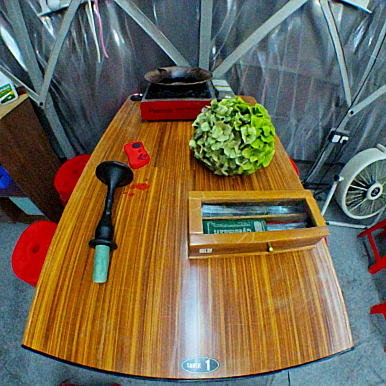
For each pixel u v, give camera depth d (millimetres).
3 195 849
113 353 235
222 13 1496
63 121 1332
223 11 1478
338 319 264
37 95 806
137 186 466
